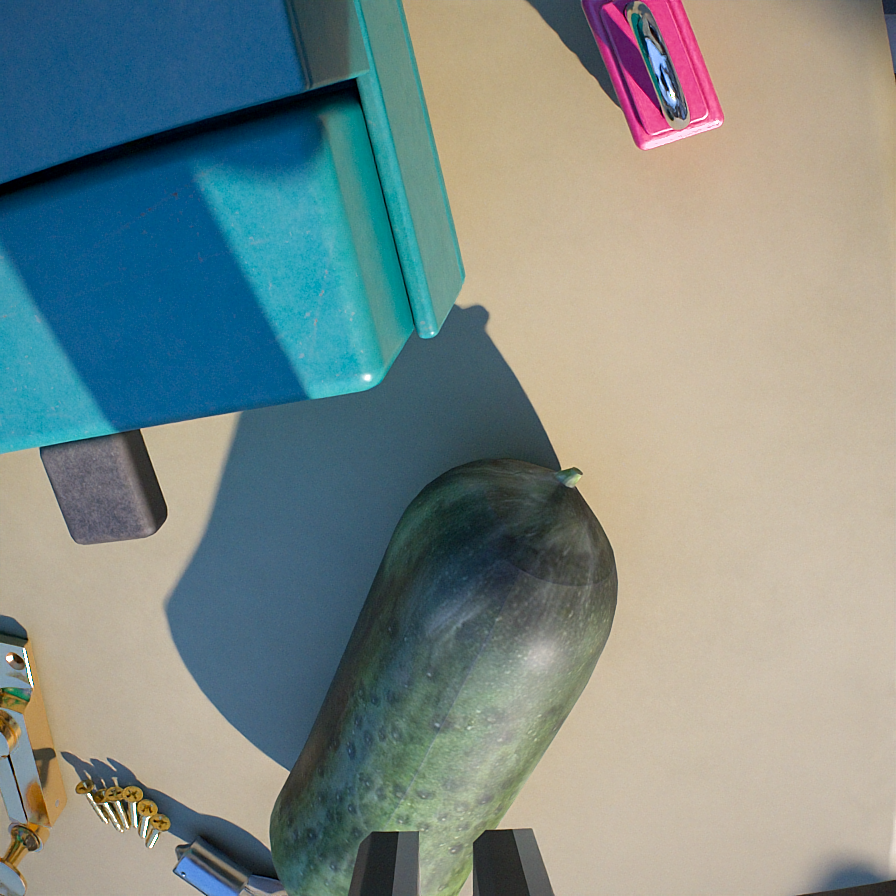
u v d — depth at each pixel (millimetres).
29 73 128
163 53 125
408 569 212
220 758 296
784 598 243
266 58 123
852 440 224
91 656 288
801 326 215
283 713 284
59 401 165
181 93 127
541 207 214
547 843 290
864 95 192
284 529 258
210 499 258
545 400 232
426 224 180
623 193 210
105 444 178
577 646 204
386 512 251
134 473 181
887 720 254
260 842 309
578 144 207
